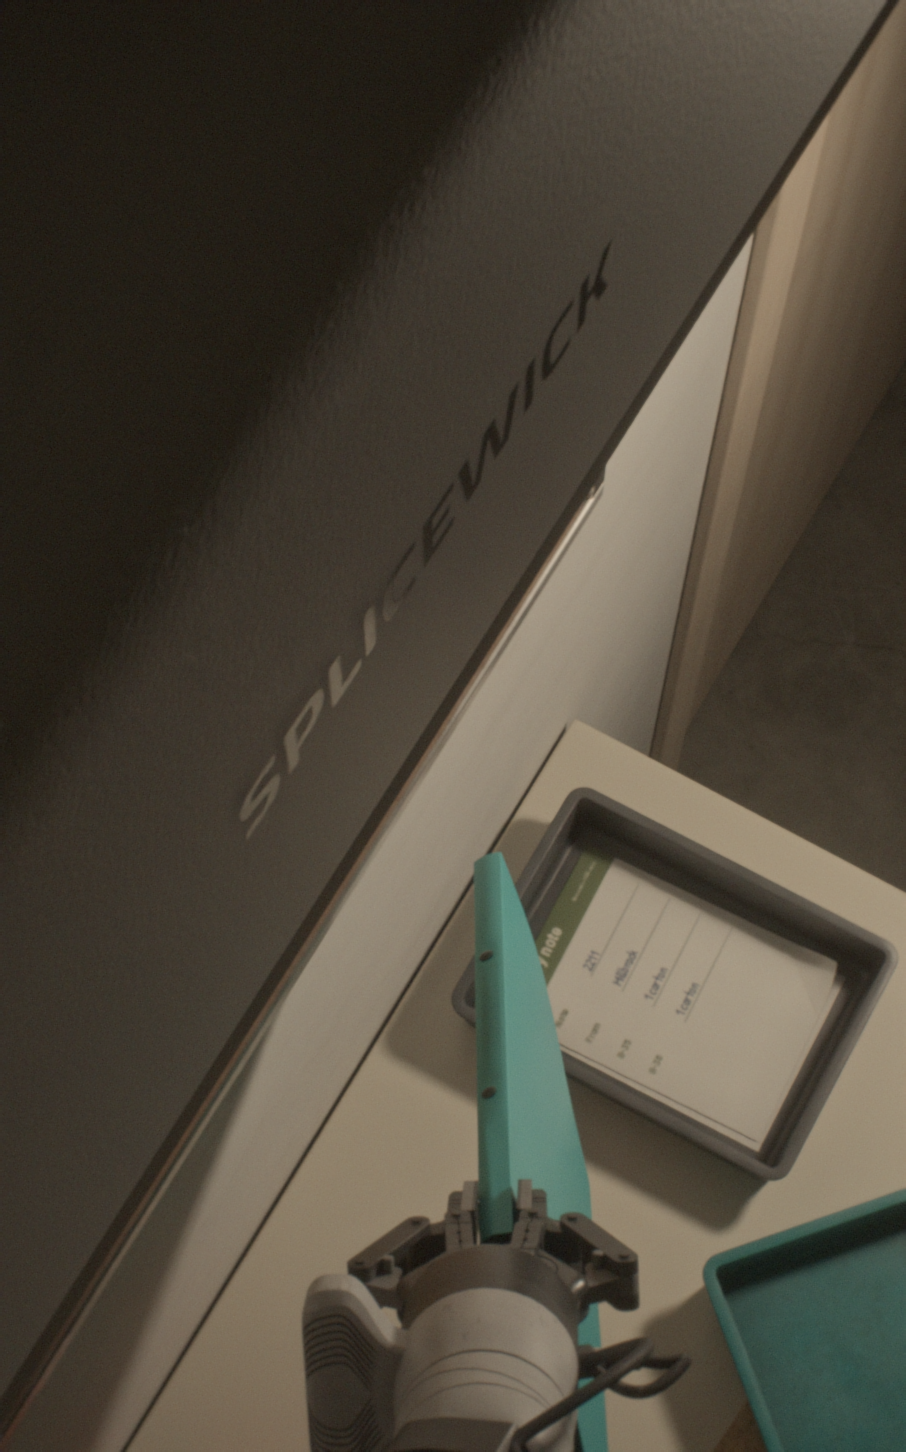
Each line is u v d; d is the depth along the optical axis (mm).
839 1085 1841
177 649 271
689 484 1924
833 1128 1830
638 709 2293
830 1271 1784
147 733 276
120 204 247
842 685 2761
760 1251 1744
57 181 244
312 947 1402
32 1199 329
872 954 1843
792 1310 1774
